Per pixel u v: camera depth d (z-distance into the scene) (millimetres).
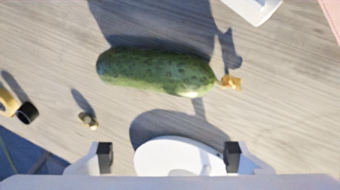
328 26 264
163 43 357
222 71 345
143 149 480
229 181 178
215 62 342
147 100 431
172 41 350
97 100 484
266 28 291
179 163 461
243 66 329
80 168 202
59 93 521
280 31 287
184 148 434
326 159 355
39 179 179
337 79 290
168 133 456
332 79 292
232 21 302
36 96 562
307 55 289
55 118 581
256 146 393
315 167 370
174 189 173
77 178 181
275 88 328
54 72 489
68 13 395
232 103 367
